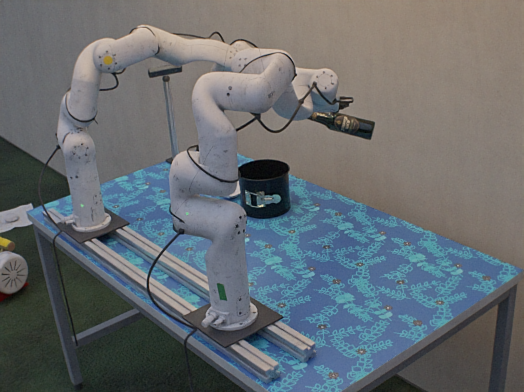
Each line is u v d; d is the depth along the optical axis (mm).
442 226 2464
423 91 2337
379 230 2330
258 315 1885
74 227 2377
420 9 2232
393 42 2365
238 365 1783
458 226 2408
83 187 2313
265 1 2787
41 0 4381
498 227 2275
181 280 2126
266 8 2796
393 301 1974
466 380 2603
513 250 2256
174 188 1753
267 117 3018
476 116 2205
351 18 2473
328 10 2545
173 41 2209
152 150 3869
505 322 2106
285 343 1805
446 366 2664
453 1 2125
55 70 4534
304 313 1959
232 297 1812
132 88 3823
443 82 2261
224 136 1666
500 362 2169
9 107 5436
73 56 4263
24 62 4911
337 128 2326
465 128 2254
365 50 2474
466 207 2354
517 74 2038
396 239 2271
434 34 2224
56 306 2787
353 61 2536
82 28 4058
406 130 2452
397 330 1857
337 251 2234
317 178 2899
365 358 1768
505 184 2201
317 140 2824
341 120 2315
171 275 2165
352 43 2510
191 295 2077
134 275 2116
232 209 1733
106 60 2123
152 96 3687
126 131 4032
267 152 3096
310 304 1995
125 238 2334
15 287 3572
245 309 1846
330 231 2349
